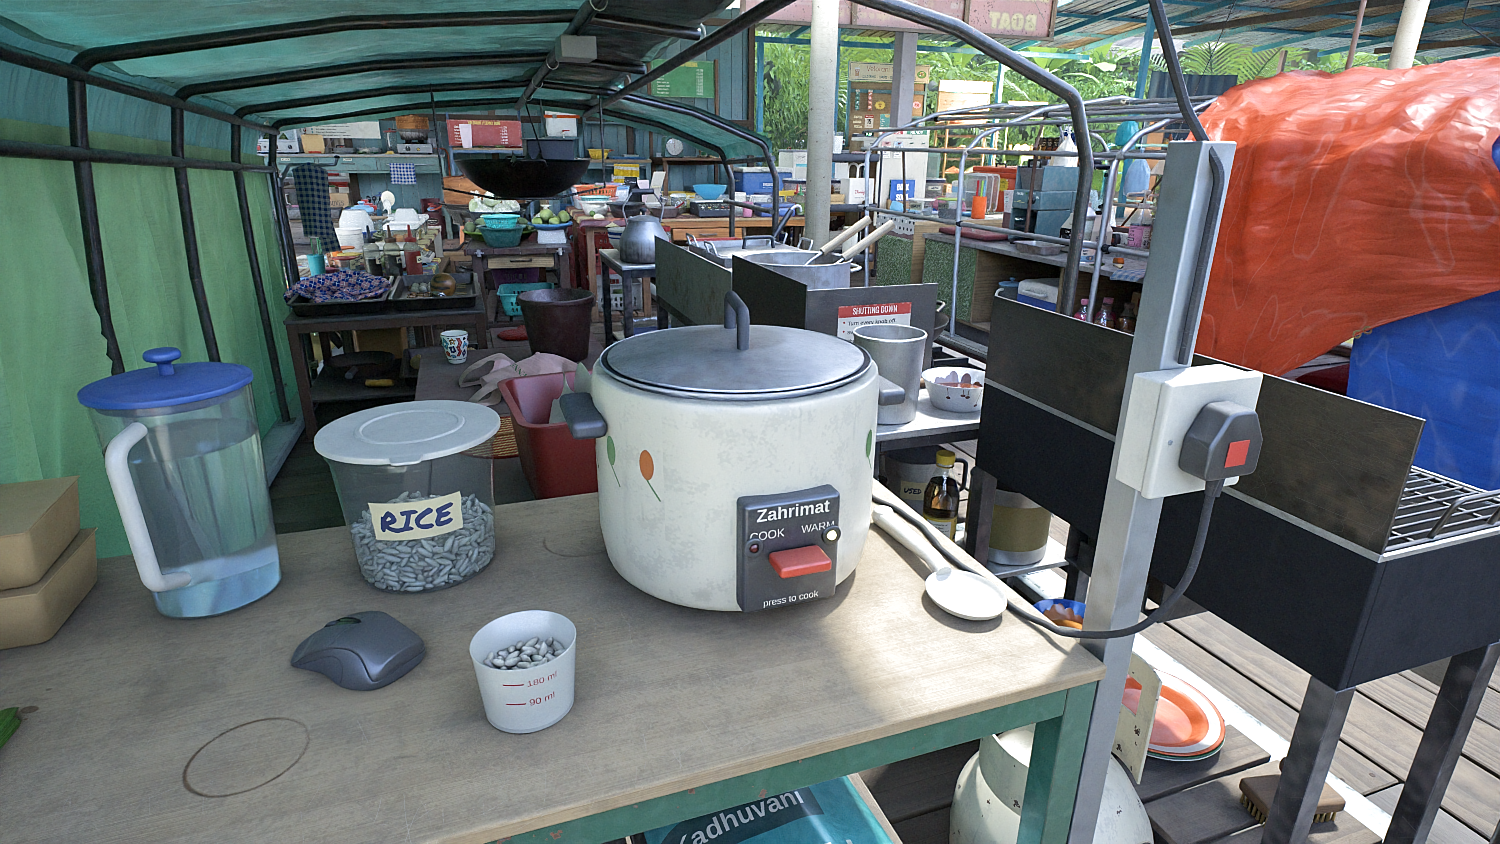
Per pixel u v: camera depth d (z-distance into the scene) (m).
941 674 0.625
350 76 2.089
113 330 1.477
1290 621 0.800
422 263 3.638
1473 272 1.798
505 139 7.895
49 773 0.519
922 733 0.594
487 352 2.526
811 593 0.661
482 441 0.710
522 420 1.356
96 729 0.557
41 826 0.479
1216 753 1.122
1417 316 1.949
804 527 0.637
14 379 1.222
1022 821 0.714
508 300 4.211
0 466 1.167
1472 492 0.845
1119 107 3.506
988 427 1.244
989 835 0.904
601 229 4.157
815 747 0.555
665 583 0.673
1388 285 1.954
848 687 0.609
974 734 0.614
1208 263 0.547
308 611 0.699
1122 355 0.971
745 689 0.605
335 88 2.252
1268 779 1.027
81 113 1.353
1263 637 0.831
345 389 2.704
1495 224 1.749
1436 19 12.339
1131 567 0.623
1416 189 1.883
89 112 1.517
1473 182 1.781
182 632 0.667
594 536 0.836
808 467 0.637
